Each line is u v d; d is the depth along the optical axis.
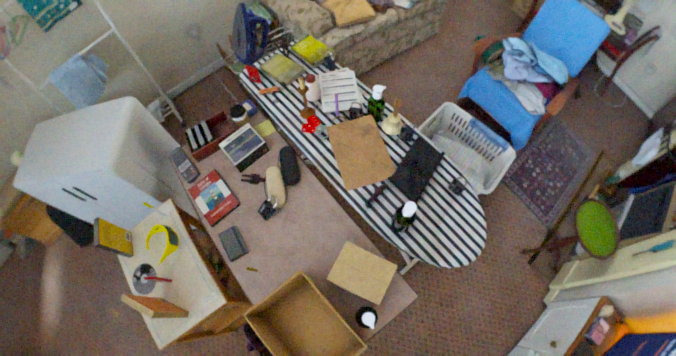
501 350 1.352
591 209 1.137
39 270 1.557
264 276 0.886
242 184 1.019
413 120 1.981
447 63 2.221
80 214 1.332
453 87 2.108
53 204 1.161
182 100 2.145
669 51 1.485
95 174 0.920
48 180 0.910
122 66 1.642
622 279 0.925
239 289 1.251
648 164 1.394
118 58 1.576
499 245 1.604
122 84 1.742
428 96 2.070
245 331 1.266
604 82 2.196
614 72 1.852
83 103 1.385
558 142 1.887
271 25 2.183
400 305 0.839
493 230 1.643
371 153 0.987
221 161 1.061
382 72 2.178
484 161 1.667
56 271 1.562
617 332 0.877
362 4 1.661
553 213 1.662
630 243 1.014
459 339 1.399
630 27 1.445
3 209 1.192
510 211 1.688
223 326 1.180
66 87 1.236
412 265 1.560
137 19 1.475
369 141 1.007
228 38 2.116
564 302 1.239
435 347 1.390
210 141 1.029
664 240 0.770
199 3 1.705
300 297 0.853
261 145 1.011
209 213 0.962
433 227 0.879
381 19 1.778
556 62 1.439
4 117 1.133
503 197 1.728
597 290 1.048
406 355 1.381
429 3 1.903
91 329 1.407
